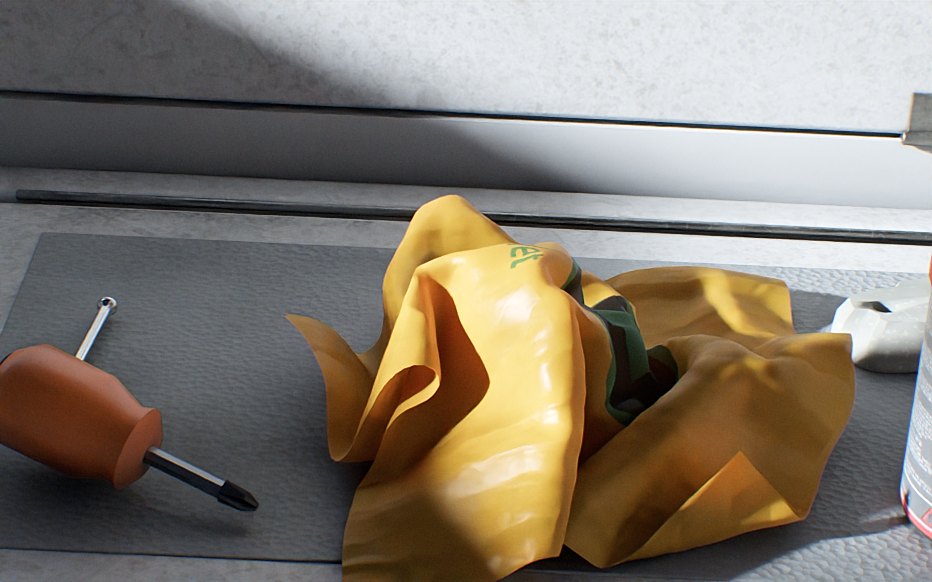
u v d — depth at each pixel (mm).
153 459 685
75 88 905
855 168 919
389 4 888
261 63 900
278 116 911
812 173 920
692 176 921
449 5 888
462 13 890
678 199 913
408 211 890
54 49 898
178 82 904
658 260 862
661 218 898
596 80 902
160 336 787
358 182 924
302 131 914
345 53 898
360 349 785
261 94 906
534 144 915
